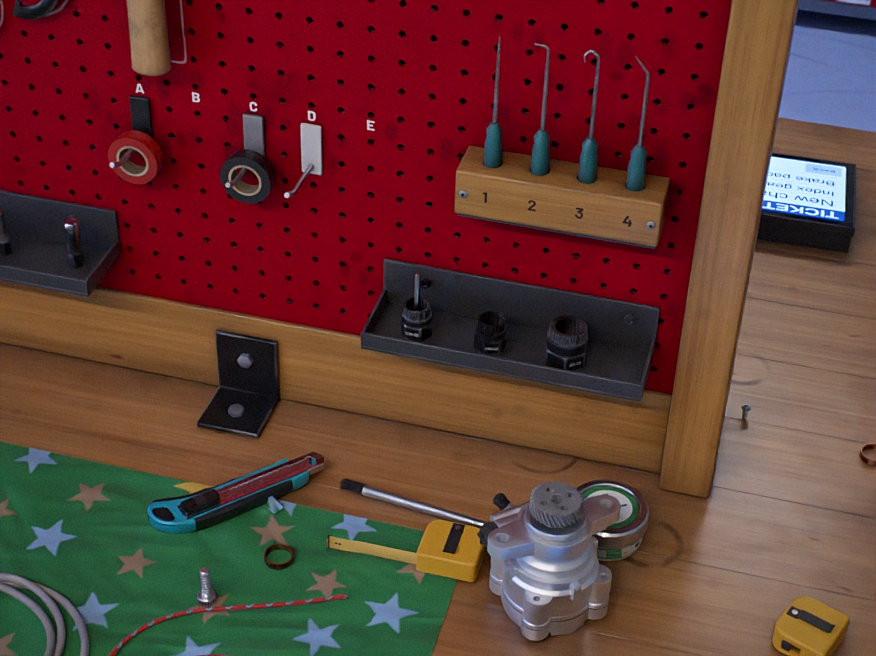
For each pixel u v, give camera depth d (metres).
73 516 1.338
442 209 1.301
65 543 1.312
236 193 1.315
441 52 1.216
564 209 1.219
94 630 1.236
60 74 1.326
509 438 1.423
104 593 1.268
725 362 1.284
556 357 1.292
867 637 1.252
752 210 1.195
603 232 1.222
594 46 1.178
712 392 1.306
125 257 1.425
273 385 1.456
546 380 1.287
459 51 1.211
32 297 1.480
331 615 1.255
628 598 1.279
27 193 1.412
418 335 1.322
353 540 1.323
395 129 1.268
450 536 1.295
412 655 1.224
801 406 1.483
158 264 1.420
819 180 1.780
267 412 1.447
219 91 1.292
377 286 1.367
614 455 1.402
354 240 1.345
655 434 1.375
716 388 1.302
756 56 1.121
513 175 1.221
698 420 1.327
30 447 1.408
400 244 1.334
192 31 1.308
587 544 1.213
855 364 1.537
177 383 1.486
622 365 1.308
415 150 1.275
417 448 1.421
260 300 1.412
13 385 1.477
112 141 1.352
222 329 1.439
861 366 1.535
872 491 1.390
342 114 1.273
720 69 1.162
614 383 1.270
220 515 1.326
